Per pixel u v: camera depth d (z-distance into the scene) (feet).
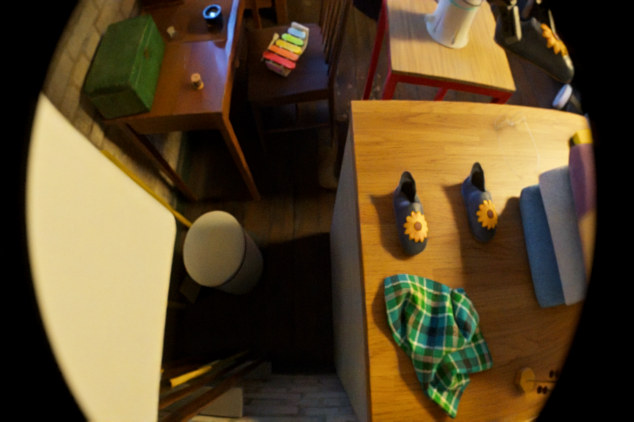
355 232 1.907
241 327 4.300
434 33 2.700
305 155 5.319
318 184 5.111
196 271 3.195
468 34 2.698
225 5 3.285
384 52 6.210
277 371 3.679
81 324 0.431
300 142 5.418
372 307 1.564
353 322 2.051
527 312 1.520
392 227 1.720
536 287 1.516
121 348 0.544
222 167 5.256
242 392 1.961
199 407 1.319
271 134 5.489
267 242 4.755
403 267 1.636
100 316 0.487
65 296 0.398
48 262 0.363
